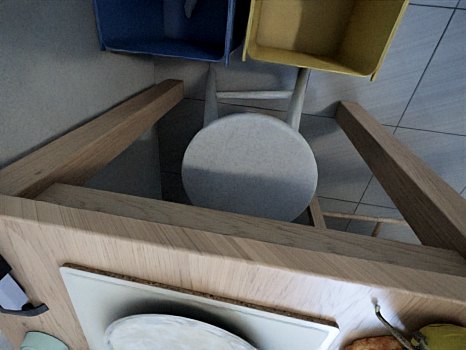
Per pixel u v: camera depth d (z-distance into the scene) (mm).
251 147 483
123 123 508
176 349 301
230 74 837
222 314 251
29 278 286
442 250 304
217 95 692
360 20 609
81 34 502
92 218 240
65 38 463
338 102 831
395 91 788
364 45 556
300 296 227
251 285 230
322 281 212
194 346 289
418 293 203
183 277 239
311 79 807
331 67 536
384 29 475
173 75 868
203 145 495
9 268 276
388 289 205
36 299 312
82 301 282
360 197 1011
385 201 1003
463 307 202
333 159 942
